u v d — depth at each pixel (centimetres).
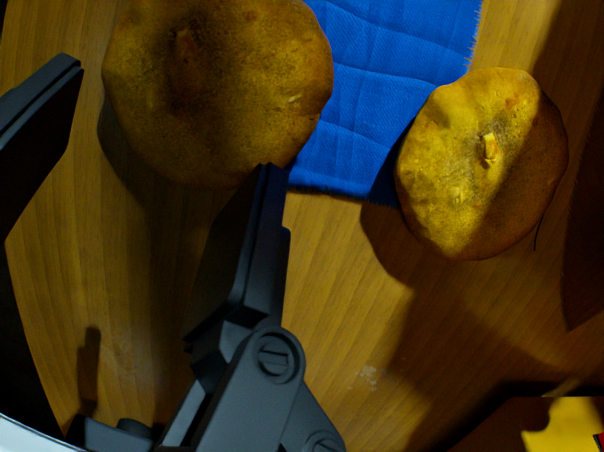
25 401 183.4
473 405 23.7
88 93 13.4
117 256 17.4
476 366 21.2
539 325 19.4
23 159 5.8
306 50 11.0
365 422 24.3
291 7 10.4
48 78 5.7
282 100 11.9
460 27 11.7
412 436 25.7
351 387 22.0
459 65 12.4
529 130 12.2
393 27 11.9
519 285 17.8
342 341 19.8
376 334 19.5
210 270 8.0
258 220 7.2
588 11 10.5
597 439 16.9
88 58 12.6
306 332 19.5
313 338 19.7
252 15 10.3
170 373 22.0
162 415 25.0
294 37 10.8
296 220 16.1
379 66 12.7
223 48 10.9
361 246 16.7
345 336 19.6
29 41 11.9
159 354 21.0
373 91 13.2
